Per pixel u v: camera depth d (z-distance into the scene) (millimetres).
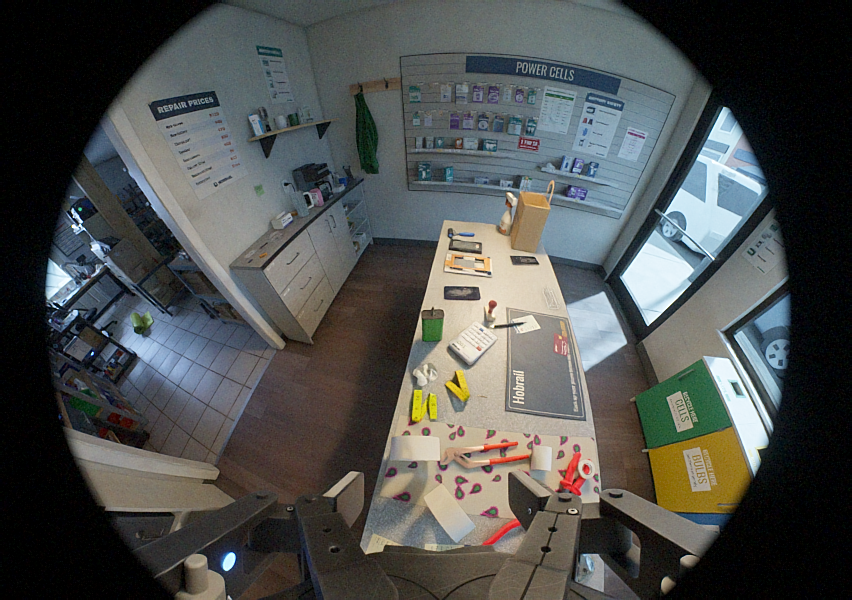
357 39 1095
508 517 374
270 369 1647
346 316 2003
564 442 469
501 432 507
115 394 1283
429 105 1467
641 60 744
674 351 1148
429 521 385
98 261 1981
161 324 2071
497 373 620
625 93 959
